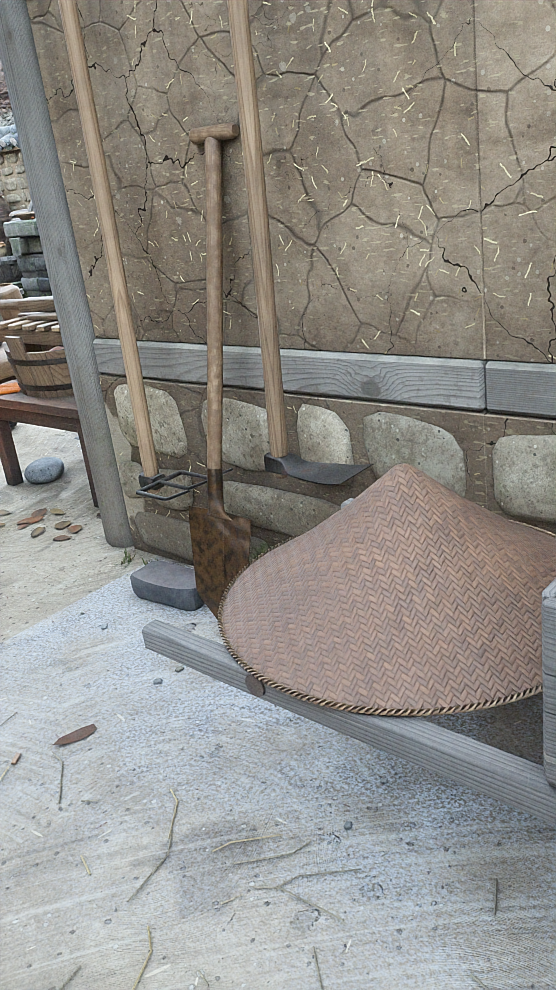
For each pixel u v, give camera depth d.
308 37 1.491
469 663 0.993
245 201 1.712
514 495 1.522
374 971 1.089
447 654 1.001
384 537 1.093
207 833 1.349
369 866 1.247
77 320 2.176
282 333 1.775
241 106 1.453
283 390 1.817
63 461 3.219
